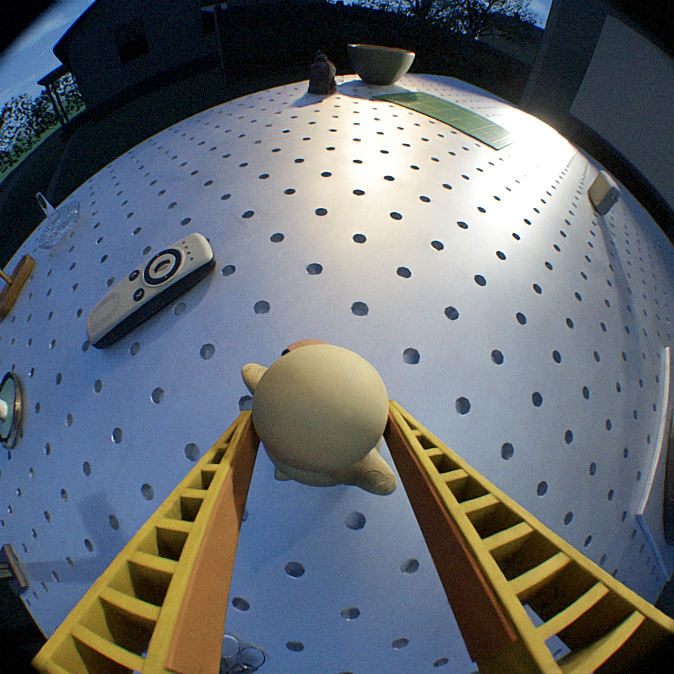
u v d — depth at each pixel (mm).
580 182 375
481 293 209
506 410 170
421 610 111
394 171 278
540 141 448
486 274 219
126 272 210
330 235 227
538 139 454
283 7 1761
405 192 260
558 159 408
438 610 110
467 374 180
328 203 246
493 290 212
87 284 204
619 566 94
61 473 127
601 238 280
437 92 518
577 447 156
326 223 233
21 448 124
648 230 375
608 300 223
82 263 218
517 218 261
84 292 200
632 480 135
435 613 109
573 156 466
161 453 149
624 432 157
